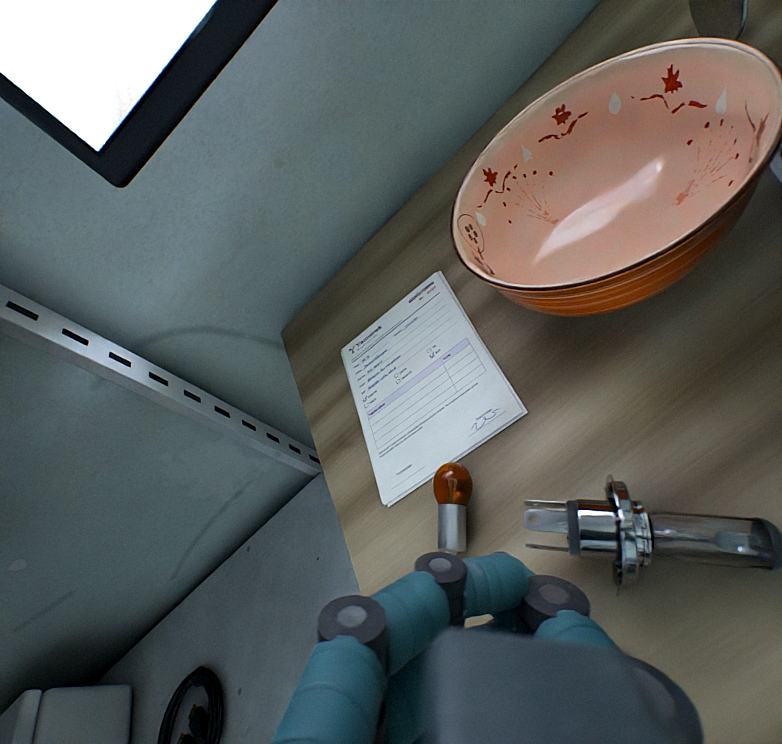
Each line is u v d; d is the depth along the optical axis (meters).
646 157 0.239
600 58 0.346
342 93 0.358
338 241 0.435
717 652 0.153
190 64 0.230
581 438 0.214
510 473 0.228
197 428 0.502
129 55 0.219
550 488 0.212
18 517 0.477
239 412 0.486
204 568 0.662
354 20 0.333
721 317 0.202
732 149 0.196
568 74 0.361
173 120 0.242
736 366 0.189
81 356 0.383
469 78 0.392
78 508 0.501
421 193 0.412
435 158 0.423
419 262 0.362
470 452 0.248
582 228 0.258
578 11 0.396
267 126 0.351
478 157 0.256
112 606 0.628
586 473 0.205
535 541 0.204
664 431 0.194
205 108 0.328
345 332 0.379
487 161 0.258
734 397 0.184
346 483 0.294
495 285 0.200
